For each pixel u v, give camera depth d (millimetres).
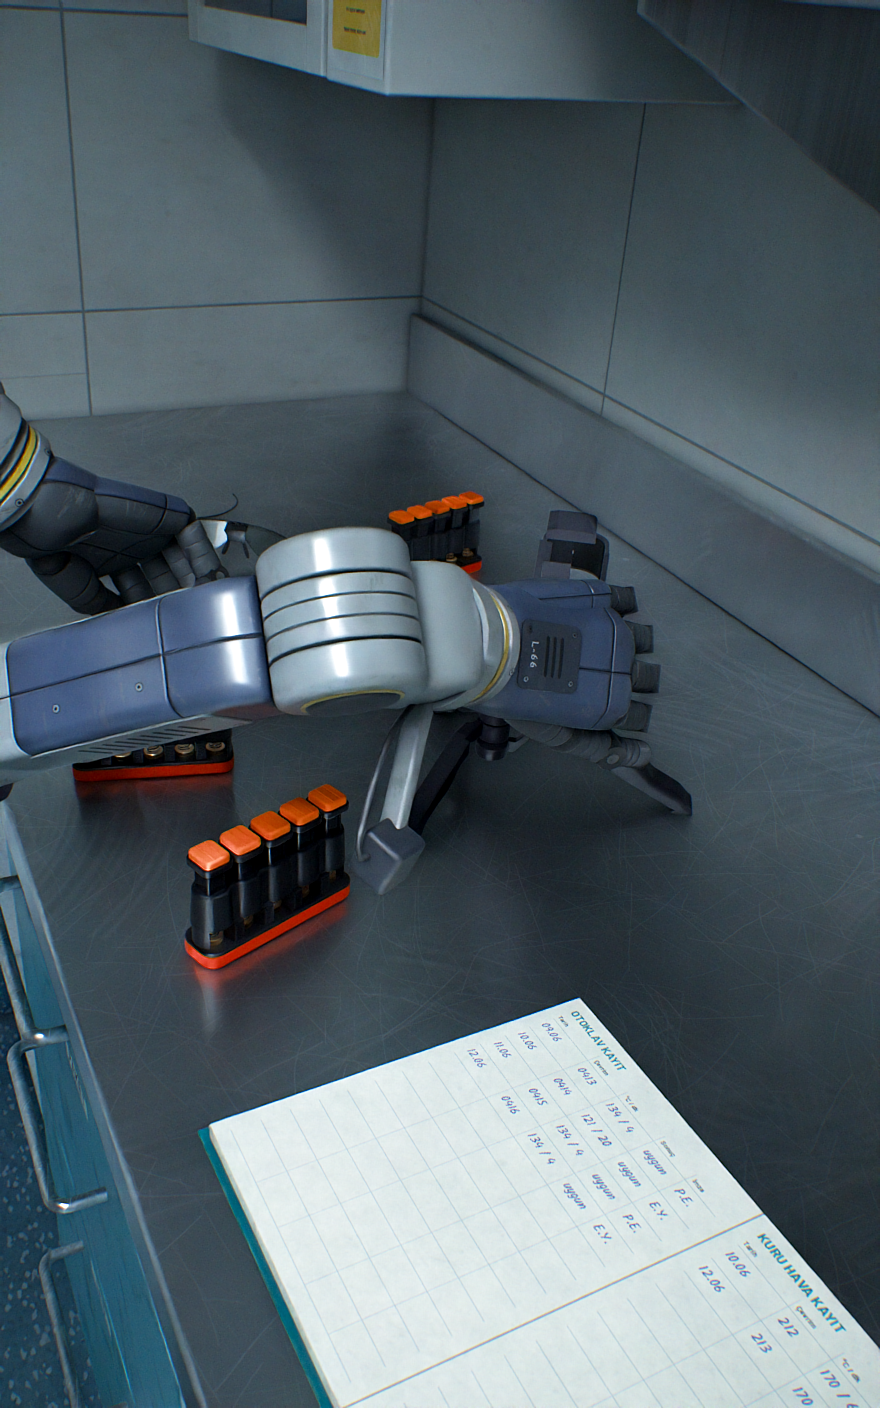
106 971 686
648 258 1164
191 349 1501
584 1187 570
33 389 1445
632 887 778
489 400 1452
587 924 745
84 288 1414
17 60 1276
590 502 1297
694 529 1148
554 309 1323
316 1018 665
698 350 1123
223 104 1381
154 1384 805
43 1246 1546
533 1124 599
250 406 1553
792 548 1035
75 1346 1439
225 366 1529
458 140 1443
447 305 1536
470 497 1136
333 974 695
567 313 1302
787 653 1064
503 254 1397
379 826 559
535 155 1305
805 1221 574
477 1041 643
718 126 1049
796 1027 681
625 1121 604
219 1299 524
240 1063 635
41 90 1299
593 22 929
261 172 1434
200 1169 579
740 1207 566
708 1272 536
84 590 678
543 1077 625
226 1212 560
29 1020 781
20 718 562
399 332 1606
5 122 1299
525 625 603
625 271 1200
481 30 897
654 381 1189
